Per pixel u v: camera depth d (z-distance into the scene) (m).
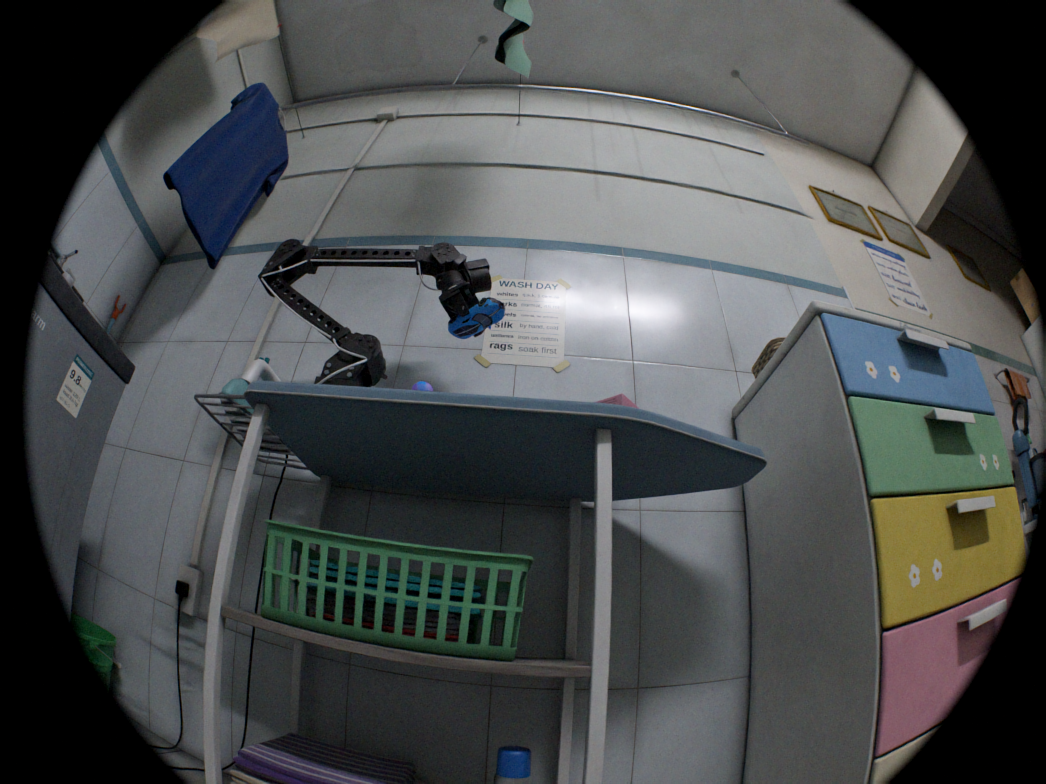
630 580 0.929
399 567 0.918
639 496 0.937
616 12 1.661
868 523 0.549
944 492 0.580
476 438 0.728
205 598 0.823
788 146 2.042
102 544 0.828
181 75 1.054
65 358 0.520
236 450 1.016
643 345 1.226
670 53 1.845
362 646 0.507
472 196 1.531
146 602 0.782
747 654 0.843
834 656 0.549
